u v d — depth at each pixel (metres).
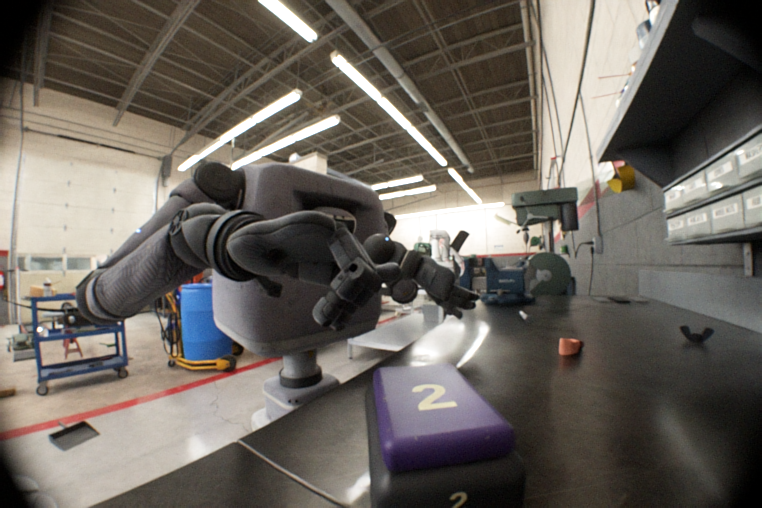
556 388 0.265
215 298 0.675
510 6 3.678
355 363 2.854
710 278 0.460
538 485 0.138
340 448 0.190
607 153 0.762
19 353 2.206
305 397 0.681
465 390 0.157
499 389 0.278
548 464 0.155
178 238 0.232
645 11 0.578
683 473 0.115
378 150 9.662
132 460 1.102
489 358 0.380
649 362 0.293
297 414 0.239
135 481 0.965
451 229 13.859
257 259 0.203
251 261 0.205
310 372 0.748
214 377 2.366
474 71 5.432
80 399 1.600
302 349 0.608
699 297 0.504
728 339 0.313
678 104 0.454
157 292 0.279
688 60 0.326
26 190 3.859
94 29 3.054
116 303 0.277
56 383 1.766
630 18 0.686
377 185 8.973
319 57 4.935
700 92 0.397
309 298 0.599
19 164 3.681
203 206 0.248
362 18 3.415
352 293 0.183
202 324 2.494
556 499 0.125
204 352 2.489
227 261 0.209
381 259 0.531
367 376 0.334
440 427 0.119
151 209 6.318
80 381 1.903
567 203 1.972
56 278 4.410
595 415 0.203
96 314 0.308
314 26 4.095
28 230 3.929
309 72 5.366
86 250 4.981
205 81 5.190
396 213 15.533
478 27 4.200
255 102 6.139
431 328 3.447
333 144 9.021
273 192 0.530
